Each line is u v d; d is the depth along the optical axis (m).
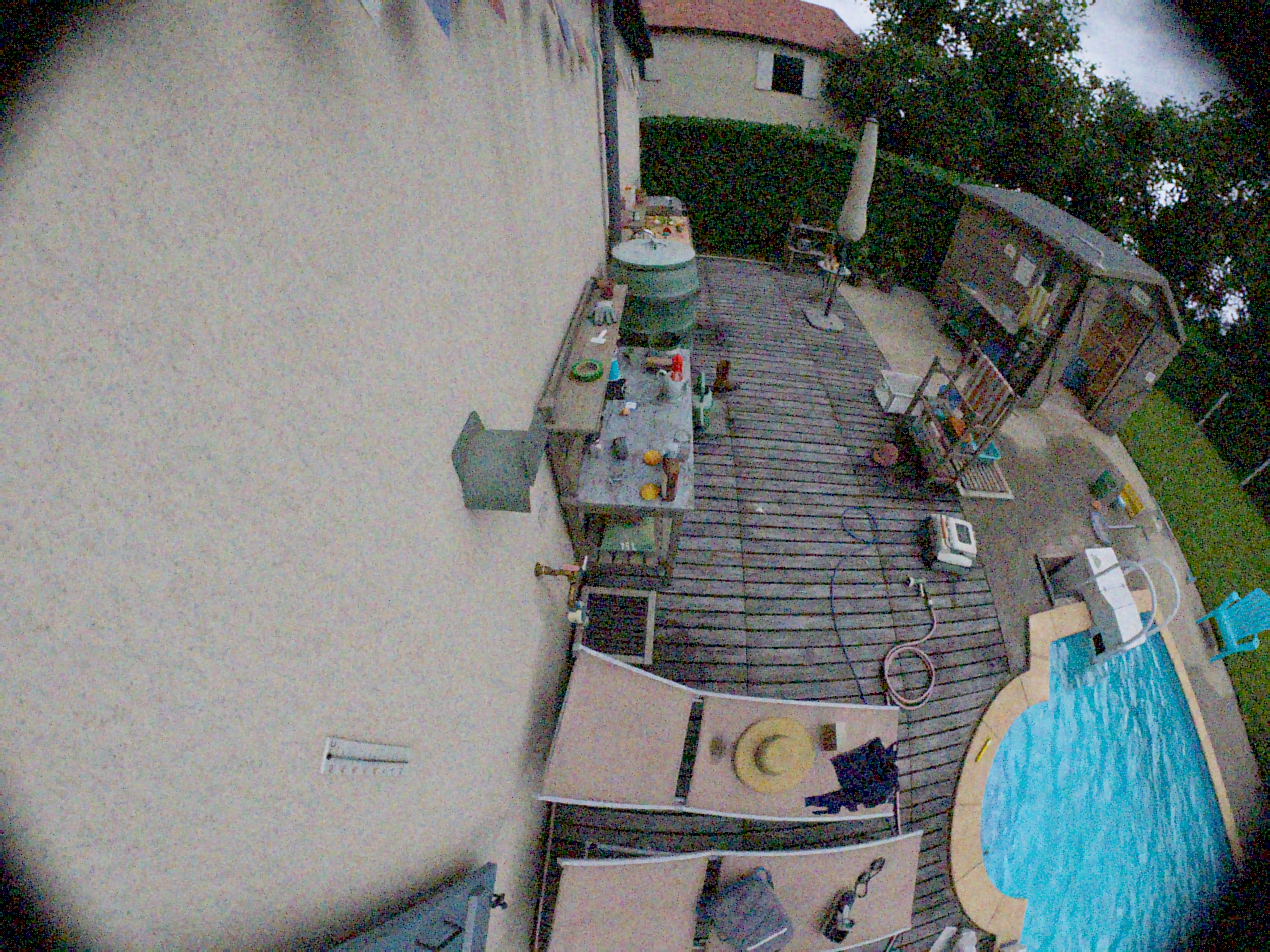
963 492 2.493
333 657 0.403
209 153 0.137
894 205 4.255
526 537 1.237
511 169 0.791
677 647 2.004
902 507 2.479
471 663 0.833
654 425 1.808
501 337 0.917
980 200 2.979
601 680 1.294
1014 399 1.784
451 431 0.724
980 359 2.100
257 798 0.221
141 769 0.104
